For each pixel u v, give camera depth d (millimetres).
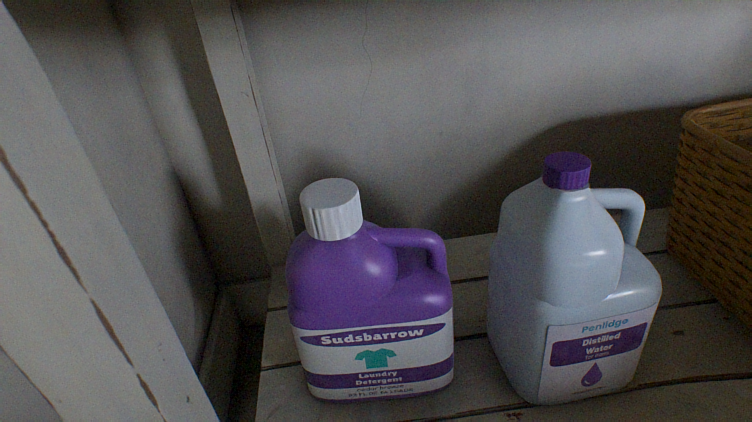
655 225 818
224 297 937
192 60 722
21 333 215
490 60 767
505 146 858
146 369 247
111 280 226
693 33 776
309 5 695
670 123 865
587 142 870
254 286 961
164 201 756
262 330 1013
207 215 877
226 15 609
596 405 561
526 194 500
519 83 794
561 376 530
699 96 840
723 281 651
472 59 763
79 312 212
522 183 906
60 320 213
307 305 507
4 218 182
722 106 676
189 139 791
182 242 805
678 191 700
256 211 777
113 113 630
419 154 849
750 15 772
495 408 571
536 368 530
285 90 761
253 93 669
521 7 726
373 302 505
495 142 851
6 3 467
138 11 677
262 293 973
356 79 762
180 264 783
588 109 833
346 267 486
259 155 722
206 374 786
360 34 724
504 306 555
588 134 861
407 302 506
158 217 724
